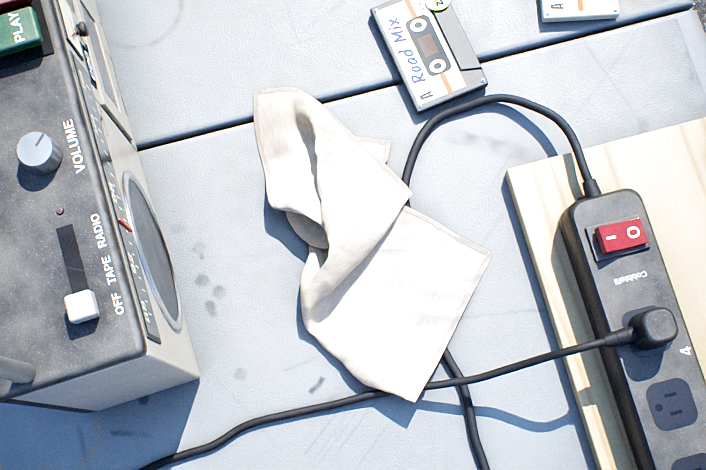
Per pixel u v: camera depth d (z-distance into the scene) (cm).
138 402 71.9
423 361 71.0
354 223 71.7
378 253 73.8
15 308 54.5
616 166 73.7
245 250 74.4
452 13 77.3
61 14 60.9
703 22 157.4
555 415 71.0
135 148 75.3
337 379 72.0
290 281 73.8
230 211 75.2
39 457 71.2
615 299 67.8
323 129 74.1
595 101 76.6
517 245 74.0
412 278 72.4
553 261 72.1
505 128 76.2
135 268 58.4
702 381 66.3
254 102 77.0
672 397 66.1
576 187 73.4
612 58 77.4
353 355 71.1
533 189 73.5
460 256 73.6
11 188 56.1
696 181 73.3
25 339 54.0
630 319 67.2
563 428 70.8
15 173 56.3
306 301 70.8
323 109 76.1
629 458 68.7
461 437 70.8
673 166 73.6
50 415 71.9
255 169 75.9
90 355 53.8
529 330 72.5
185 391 72.0
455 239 73.9
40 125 57.0
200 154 76.3
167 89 77.6
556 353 66.2
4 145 56.7
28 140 55.3
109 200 57.8
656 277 68.1
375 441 70.9
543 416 71.0
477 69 76.3
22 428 71.7
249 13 79.0
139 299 56.6
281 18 78.8
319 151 73.1
